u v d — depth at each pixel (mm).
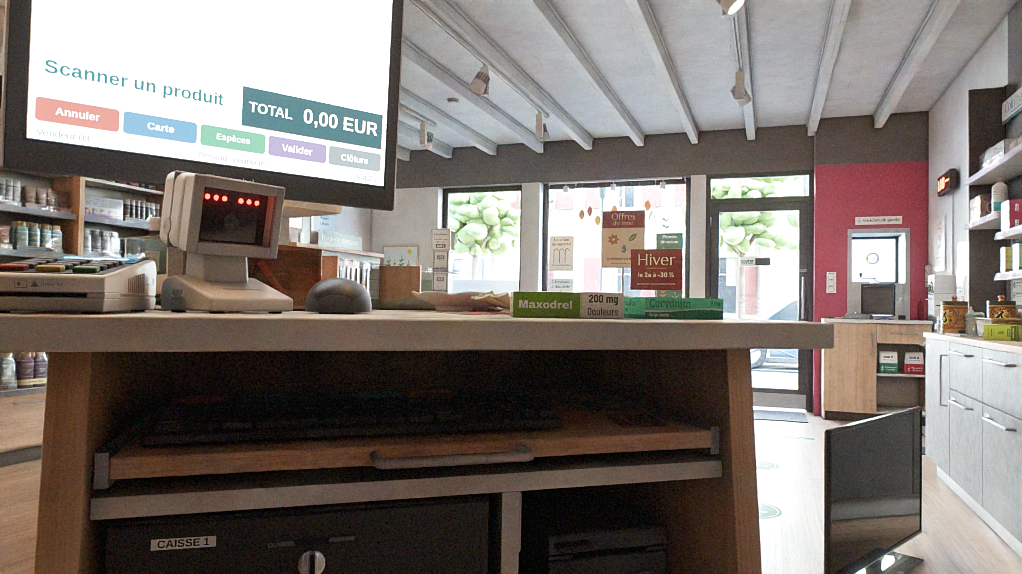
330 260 4055
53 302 479
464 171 8367
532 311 645
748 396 751
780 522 3370
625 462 733
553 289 8047
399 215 8648
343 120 846
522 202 8105
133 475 578
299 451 618
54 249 4617
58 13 658
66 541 546
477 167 8311
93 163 683
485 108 6391
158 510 583
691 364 815
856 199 6734
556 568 728
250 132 776
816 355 6812
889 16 4463
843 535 2544
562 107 6641
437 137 7927
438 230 6192
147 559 579
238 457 603
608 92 5952
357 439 669
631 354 961
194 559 590
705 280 7379
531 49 5147
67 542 546
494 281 8358
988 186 4349
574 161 7908
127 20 695
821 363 6777
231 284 637
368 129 868
